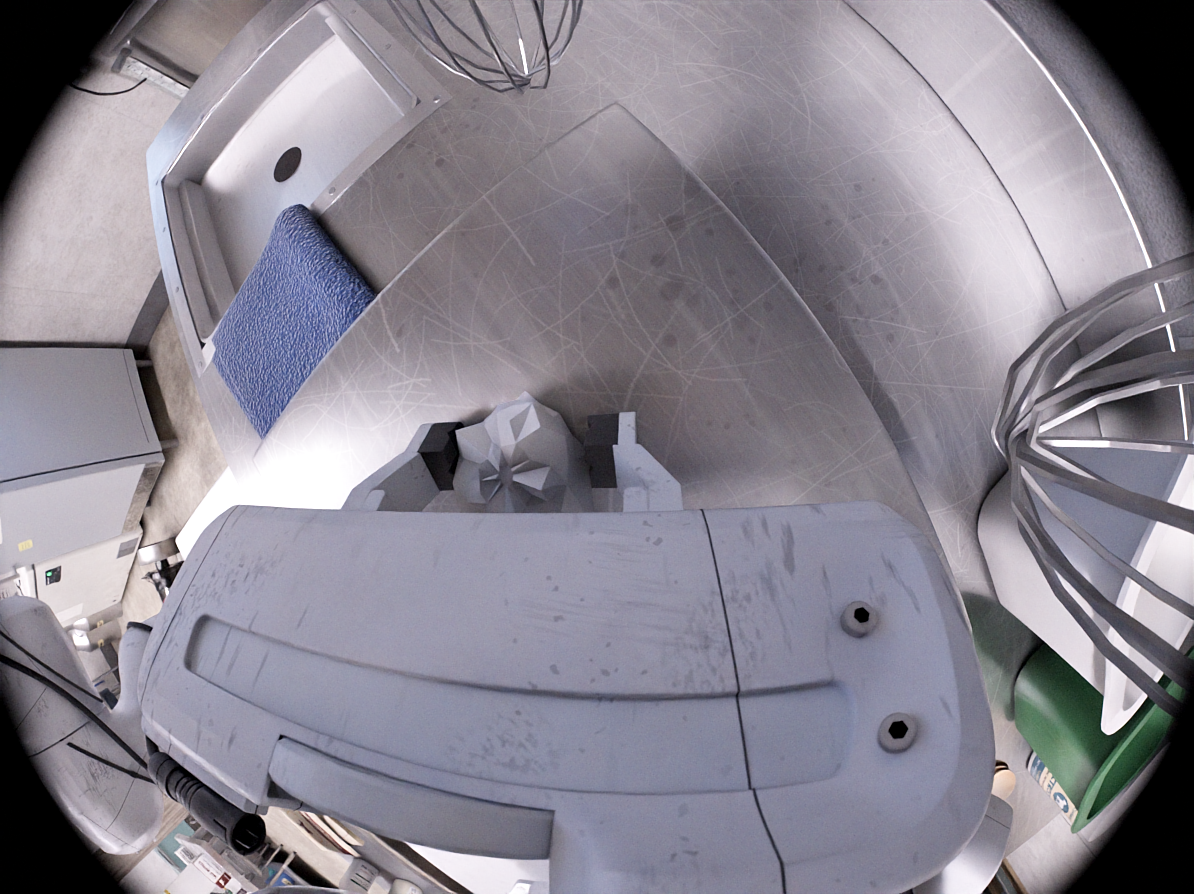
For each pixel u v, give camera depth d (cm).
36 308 58.0
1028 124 12.2
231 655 6.4
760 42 19.0
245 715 5.2
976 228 19.1
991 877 8.3
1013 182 16.7
